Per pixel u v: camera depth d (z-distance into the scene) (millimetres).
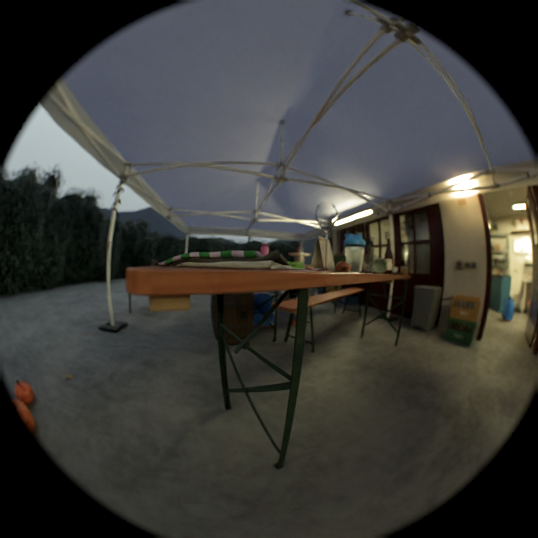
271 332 1901
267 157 2511
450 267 1390
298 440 478
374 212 2544
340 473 257
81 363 539
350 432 478
